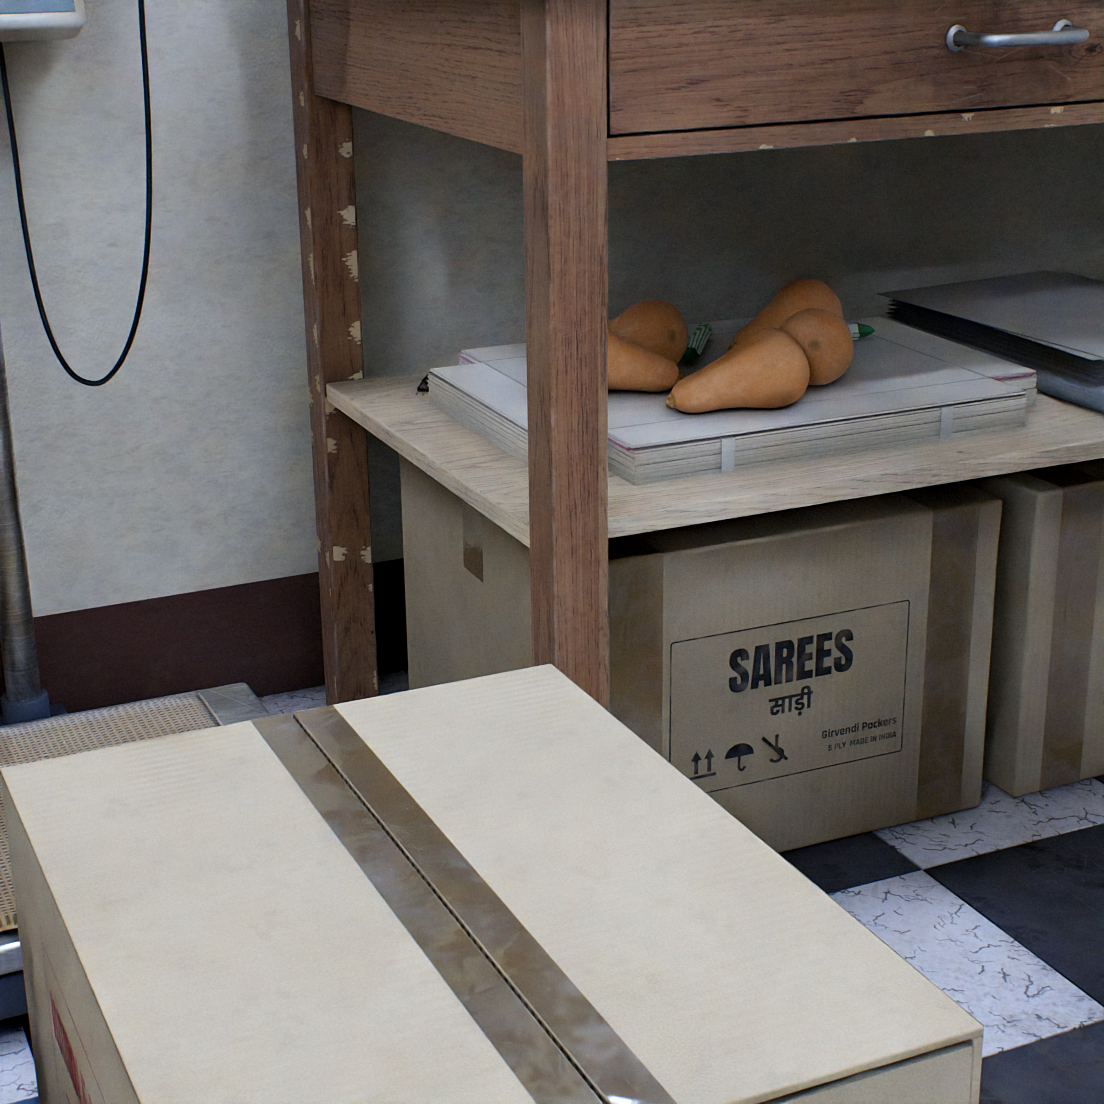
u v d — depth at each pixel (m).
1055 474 1.720
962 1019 0.770
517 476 1.531
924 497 1.661
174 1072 0.742
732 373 1.565
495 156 1.944
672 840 0.916
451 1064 0.745
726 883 0.876
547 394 1.334
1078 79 1.438
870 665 1.649
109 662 1.931
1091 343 1.732
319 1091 0.729
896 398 1.621
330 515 1.871
